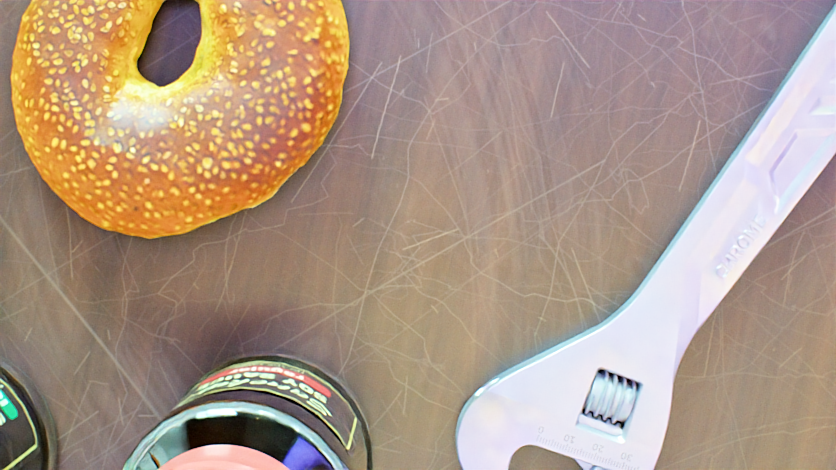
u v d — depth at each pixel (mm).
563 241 503
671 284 493
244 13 473
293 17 473
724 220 493
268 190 482
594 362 493
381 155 501
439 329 505
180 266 503
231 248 503
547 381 492
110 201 474
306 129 477
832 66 493
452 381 506
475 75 500
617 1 499
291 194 502
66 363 505
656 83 500
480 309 504
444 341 505
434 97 500
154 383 505
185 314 504
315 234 503
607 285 504
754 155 492
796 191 494
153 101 476
